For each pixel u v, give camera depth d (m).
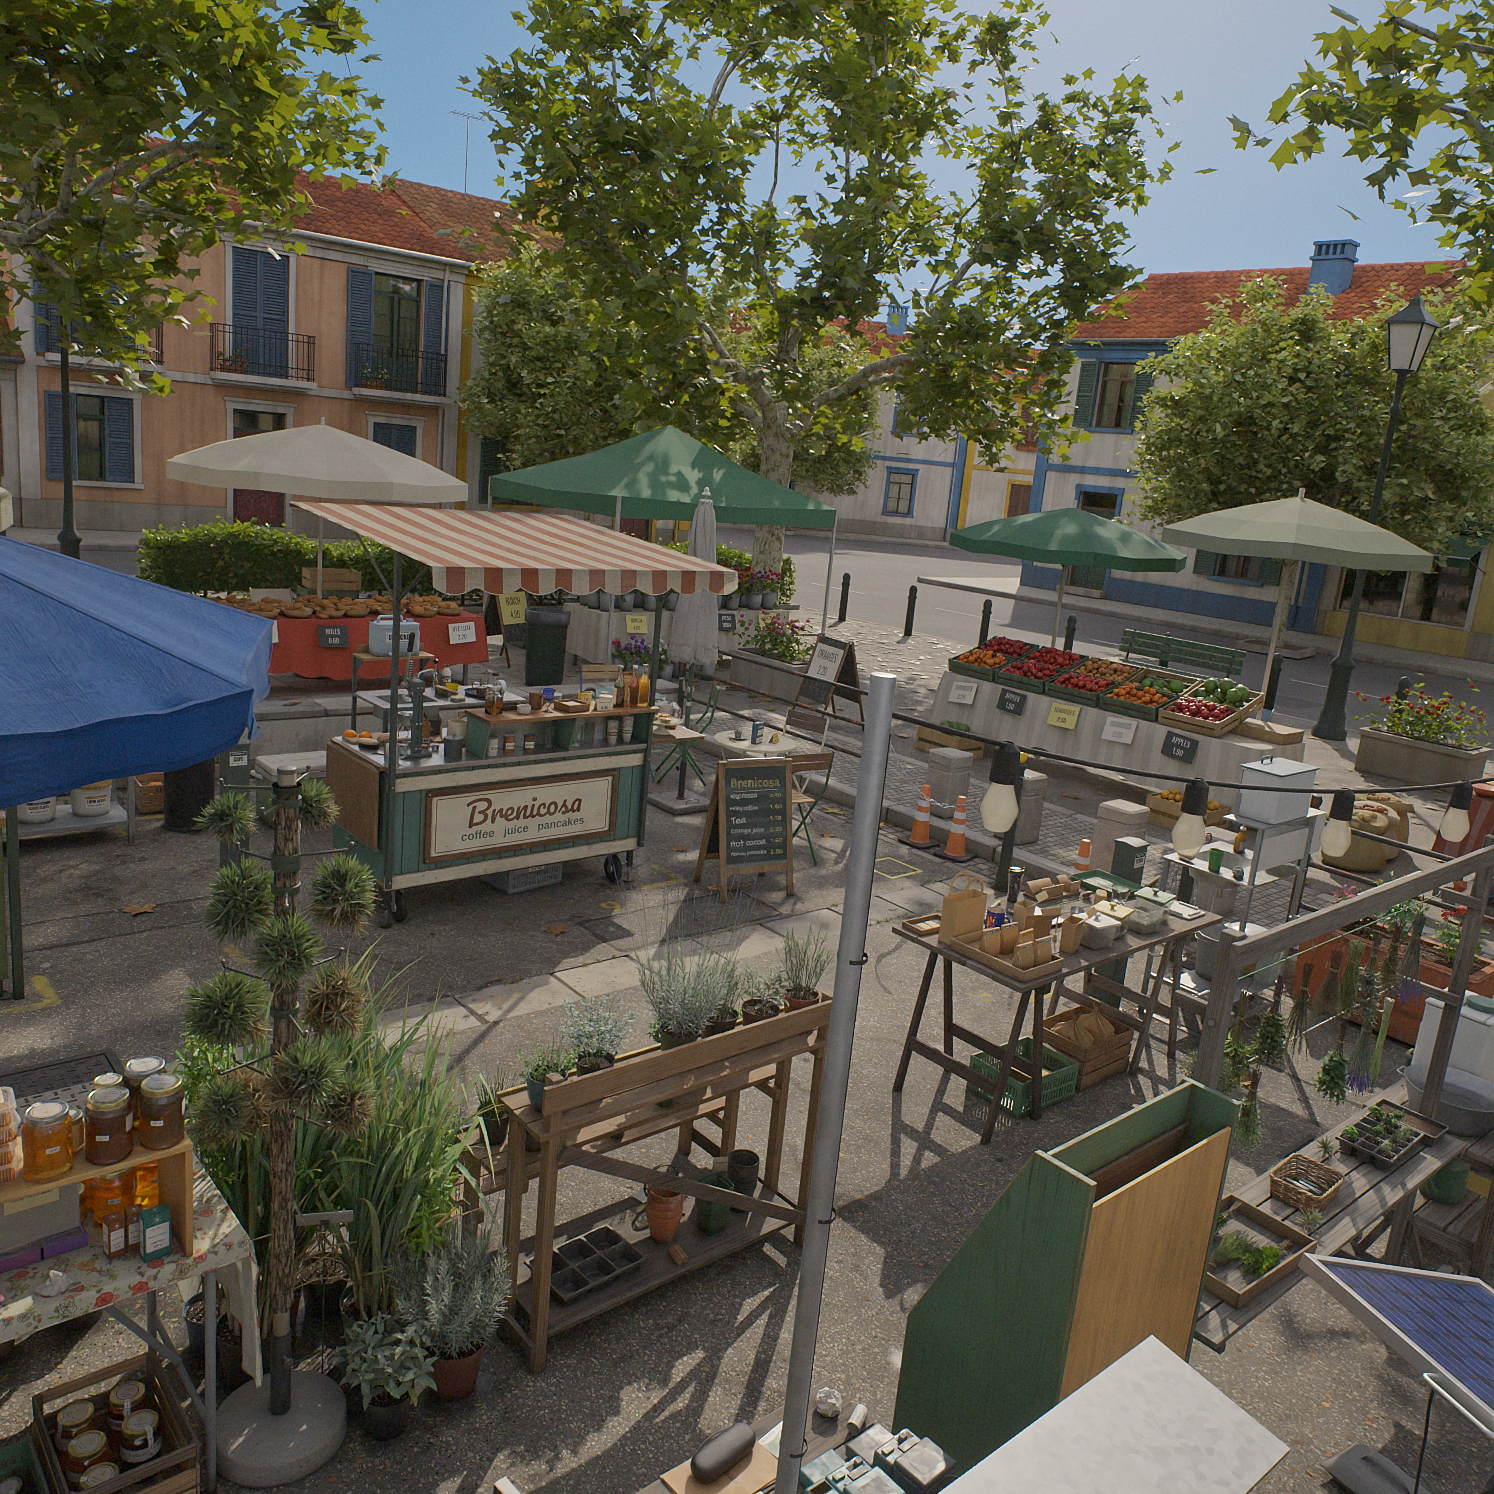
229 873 2.948
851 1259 4.239
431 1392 3.458
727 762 7.479
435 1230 3.363
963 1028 5.516
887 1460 2.362
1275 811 5.976
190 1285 3.588
